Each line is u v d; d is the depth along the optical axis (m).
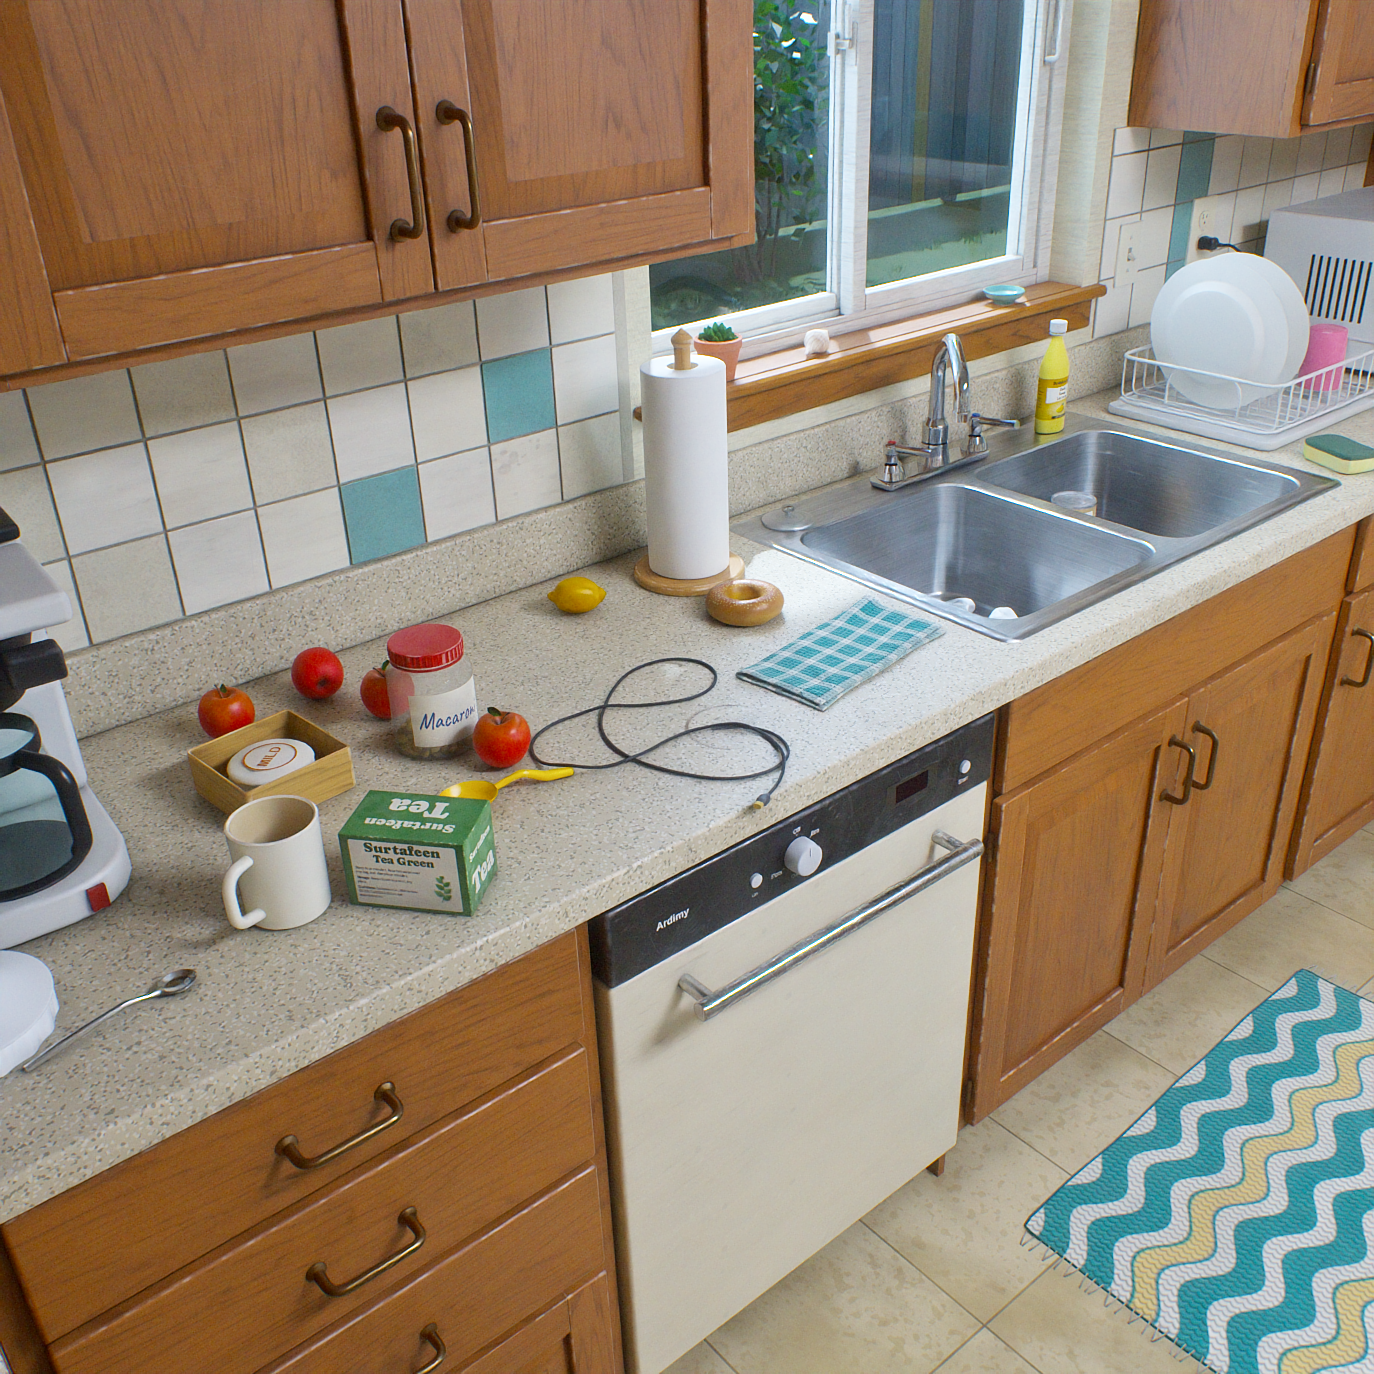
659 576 1.883
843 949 1.660
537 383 1.808
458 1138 1.335
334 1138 1.230
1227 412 2.477
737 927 1.508
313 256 1.225
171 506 1.549
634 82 1.377
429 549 1.774
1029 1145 2.174
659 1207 1.599
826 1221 1.867
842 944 1.655
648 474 1.827
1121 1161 2.135
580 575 1.931
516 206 1.347
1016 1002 2.011
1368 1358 1.829
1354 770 2.568
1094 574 2.051
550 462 1.867
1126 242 2.528
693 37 1.410
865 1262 1.991
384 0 1.186
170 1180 1.129
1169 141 2.514
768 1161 1.718
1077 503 2.323
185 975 1.188
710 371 1.755
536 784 1.449
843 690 1.600
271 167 1.176
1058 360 2.346
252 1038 1.121
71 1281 1.101
